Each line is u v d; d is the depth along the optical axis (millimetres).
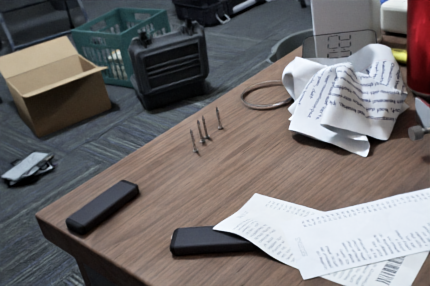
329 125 523
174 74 2268
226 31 3113
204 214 471
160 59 2201
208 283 401
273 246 417
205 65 2293
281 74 687
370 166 488
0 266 1675
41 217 513
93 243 465
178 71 2265
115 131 2299
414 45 544
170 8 3696
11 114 2639
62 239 498
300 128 538
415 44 542
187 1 3421
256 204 469
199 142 578
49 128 2382
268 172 508
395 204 438
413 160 485
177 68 2255
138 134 2240
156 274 419
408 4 536
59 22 3864
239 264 412
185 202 491
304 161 513
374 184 466
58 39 2641
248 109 623
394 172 475
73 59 2601
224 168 527
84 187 543
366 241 408
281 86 658
